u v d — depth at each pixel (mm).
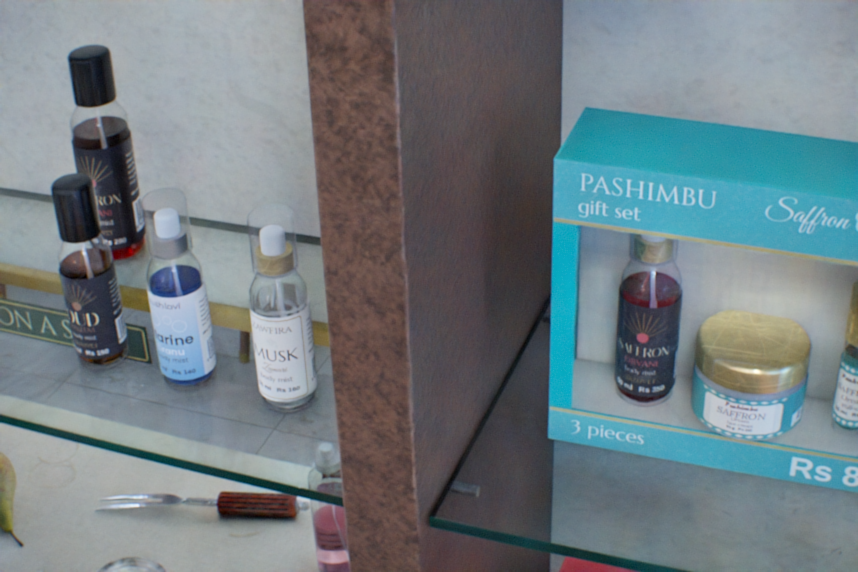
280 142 874
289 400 723
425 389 621
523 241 750
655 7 737
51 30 894
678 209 610
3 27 907
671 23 739
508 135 687
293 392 721
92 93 815
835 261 596
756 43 726
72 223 721
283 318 696
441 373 641
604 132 642
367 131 540
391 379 602
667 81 757
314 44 528
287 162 880
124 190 851
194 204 927
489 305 704
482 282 684
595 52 764
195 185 918
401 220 557
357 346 600
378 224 562
